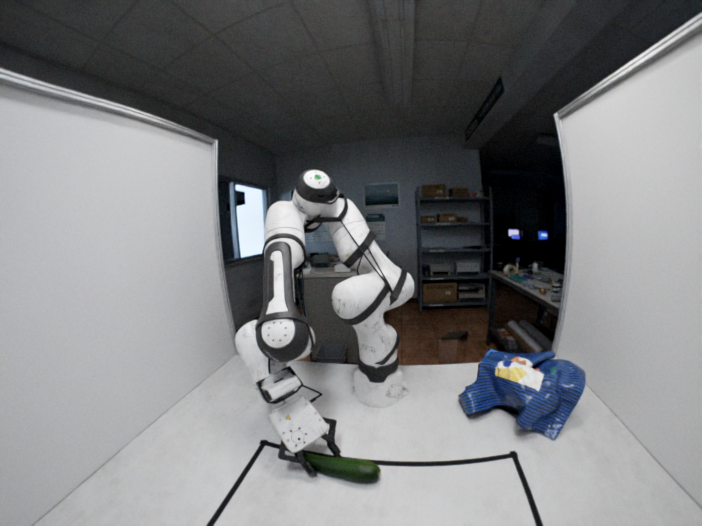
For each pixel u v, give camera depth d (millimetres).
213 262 834
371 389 615
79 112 213
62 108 163
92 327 332
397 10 846
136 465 289
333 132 3055
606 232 436
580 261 575
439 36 1114
